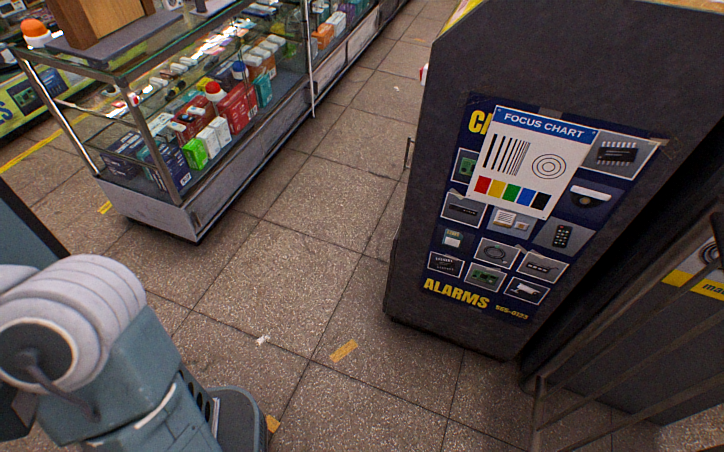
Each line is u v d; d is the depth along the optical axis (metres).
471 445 1.455
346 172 2.409
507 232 1.102
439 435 1.473
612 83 0.735
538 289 1.224
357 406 1.530
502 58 0.777
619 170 0.849
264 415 1.412
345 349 1.677
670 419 1.466
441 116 0.921
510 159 0.927
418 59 3.379
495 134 0.895
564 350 1.307
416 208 1.174
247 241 2.037
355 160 2.485
